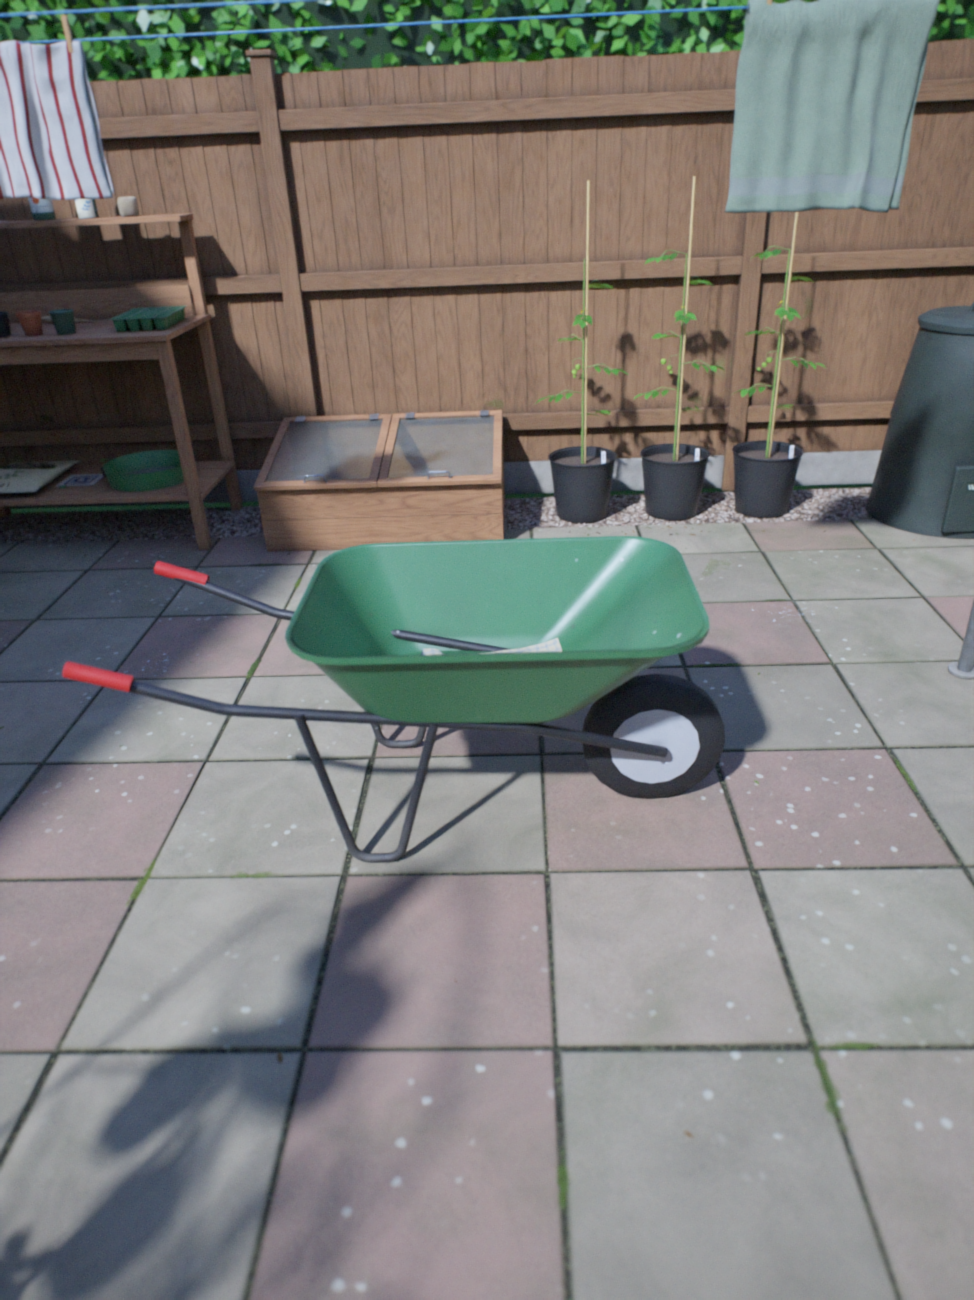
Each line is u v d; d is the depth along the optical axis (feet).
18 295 12.481
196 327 13.053
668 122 11.693
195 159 12.013
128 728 8.529
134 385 13.474
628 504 13.601
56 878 6.740
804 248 12.378
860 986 5.570
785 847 6.717
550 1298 4.107
